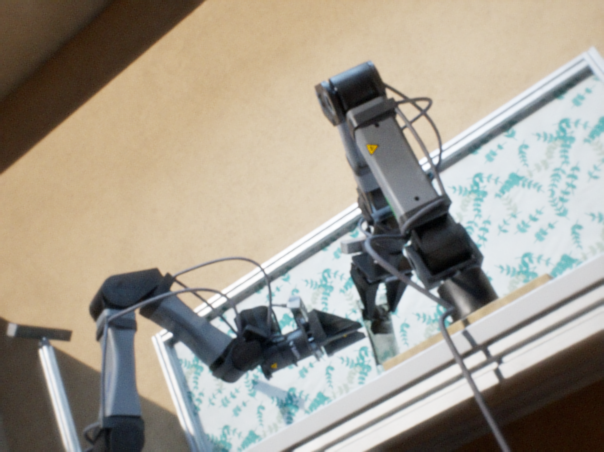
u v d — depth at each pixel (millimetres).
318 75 1983
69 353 2250
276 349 1335
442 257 874
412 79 1836
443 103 1781
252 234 1991
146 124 2273
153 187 2207
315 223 1898
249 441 1829
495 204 1628
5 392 2359
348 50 1950
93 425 1082
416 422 757
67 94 2488
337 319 1326
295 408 1782
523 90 1686
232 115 2107
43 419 2251
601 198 1517
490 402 1372
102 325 1183
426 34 1841
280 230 1948
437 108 1787
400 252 1256
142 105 2298
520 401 1472
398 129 948
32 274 2402
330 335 1311
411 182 923
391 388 767
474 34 1775
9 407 2336
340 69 1951
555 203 1562
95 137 2377
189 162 2154
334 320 1326
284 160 1985
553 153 1585
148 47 2334
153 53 2318
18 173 2538
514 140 1634
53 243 2381
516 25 1726
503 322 722
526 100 1607
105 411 1108
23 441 2276
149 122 2268
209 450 1884
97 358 2188
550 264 1543
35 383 2298
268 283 1293
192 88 2205
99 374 2171
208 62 2193
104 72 2416
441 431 1503
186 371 1969
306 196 1927
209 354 1278
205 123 2152
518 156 1622
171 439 1995
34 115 2555
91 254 2284
